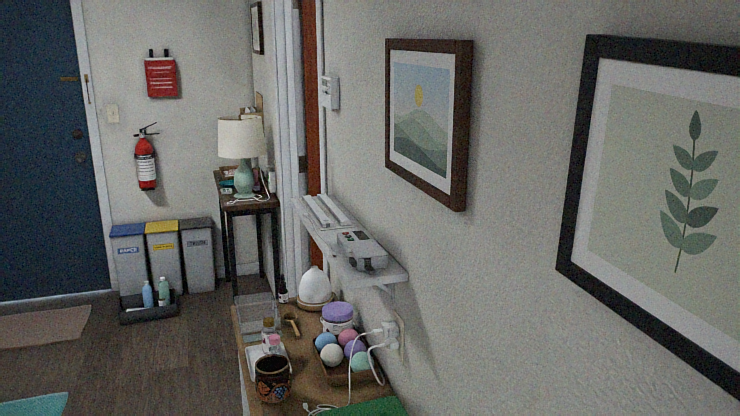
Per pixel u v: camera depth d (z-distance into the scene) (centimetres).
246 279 403.7
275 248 316.9
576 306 70.3
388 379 148.7
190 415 259.2
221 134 299.5
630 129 56.2
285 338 169.5
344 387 145.9
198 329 335.2
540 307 77.9
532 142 76.1
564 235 67.4
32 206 355.5
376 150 140.4
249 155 300.3
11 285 364.6
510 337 86.5
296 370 153.3
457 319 104.2
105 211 368.7
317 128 283.9
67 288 376.1
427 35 105.2
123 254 359.2
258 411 136.6
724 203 46.9
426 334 119.7
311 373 152.0
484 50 85.9
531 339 80.9
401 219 127.9
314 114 281.5
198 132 374.1
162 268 369.8
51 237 364.1
